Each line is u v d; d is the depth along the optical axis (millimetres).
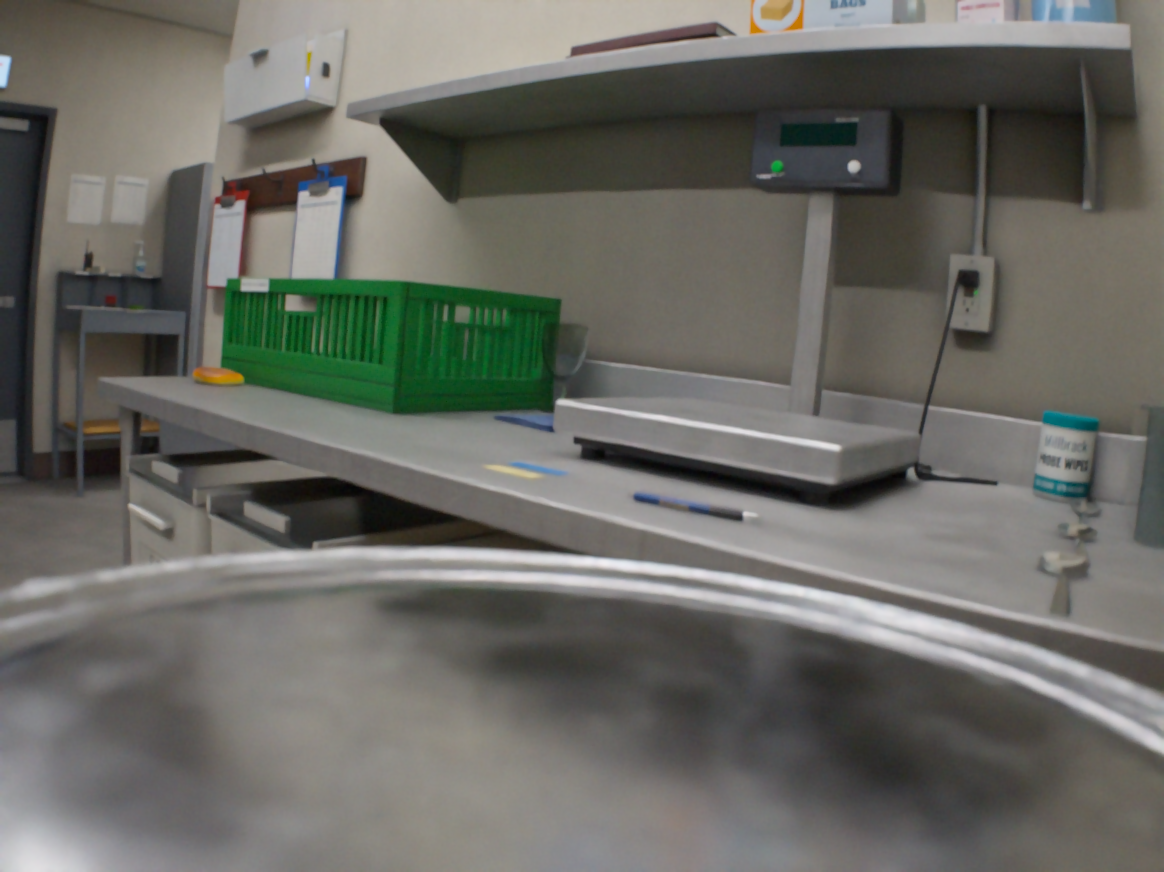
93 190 4023
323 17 2196
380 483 913
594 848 208
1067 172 1090
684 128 1497
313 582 409
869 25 1031
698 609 423
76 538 3144
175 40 4202
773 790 245
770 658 360
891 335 1288
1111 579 622
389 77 2009
